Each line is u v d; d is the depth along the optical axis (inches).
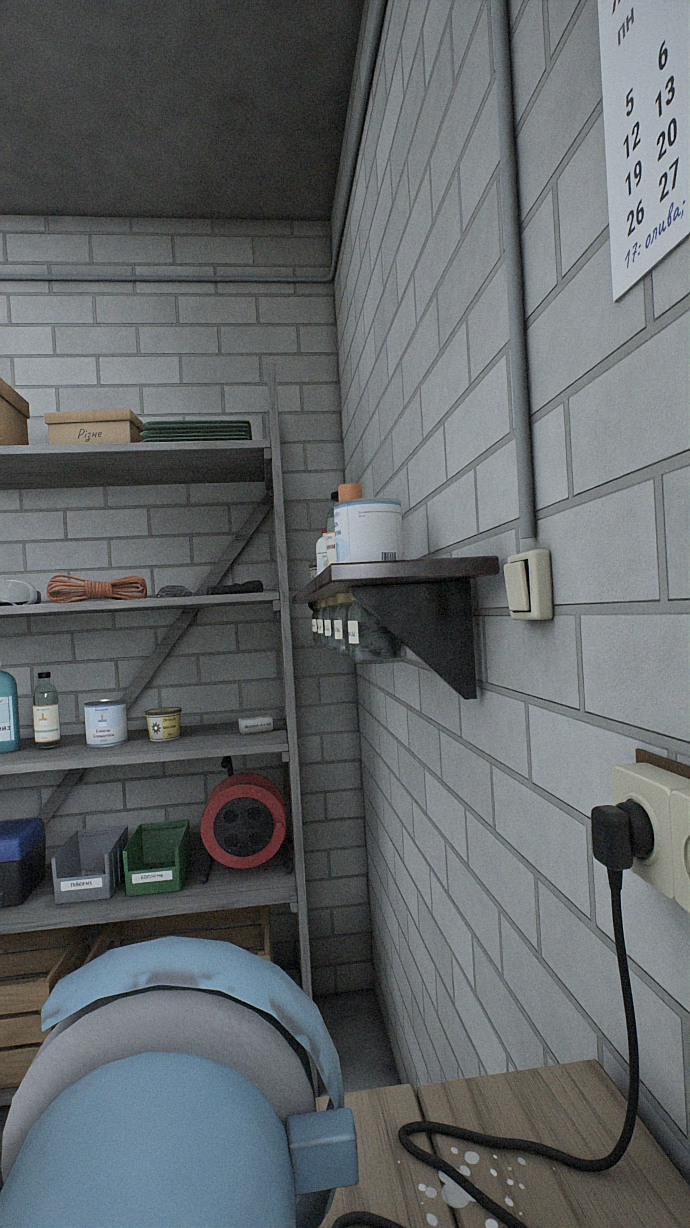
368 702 75.22
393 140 46.48
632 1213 16.37
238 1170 9.46
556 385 23.48
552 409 23.91
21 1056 64.06
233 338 82.55
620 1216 16.31
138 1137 9.37
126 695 79.98
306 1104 12.52
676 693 17.53
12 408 70.99
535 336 24.98
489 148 28.52
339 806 84.55
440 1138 19.03
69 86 60.87
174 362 81.65
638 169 17.66
